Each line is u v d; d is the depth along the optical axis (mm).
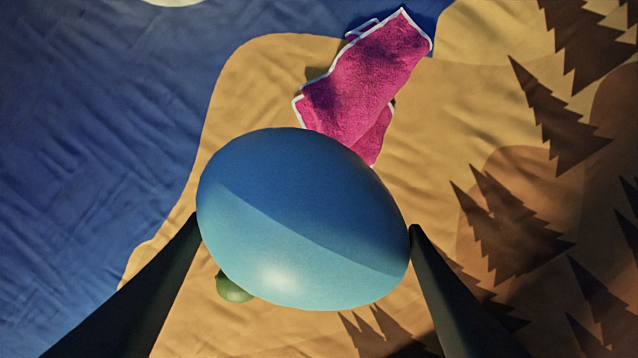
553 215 406
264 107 432
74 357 59
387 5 396
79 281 505
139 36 439
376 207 86
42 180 488
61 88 464
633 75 375
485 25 386
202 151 451
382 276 89
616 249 403
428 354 452
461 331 72
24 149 485
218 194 82
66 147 476
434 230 427
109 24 442
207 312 485
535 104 391
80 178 480
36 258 509
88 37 448
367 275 85
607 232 401
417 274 100
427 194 422
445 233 426
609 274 408
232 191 79
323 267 78
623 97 379
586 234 405
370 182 90
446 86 401
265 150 83
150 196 470
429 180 419
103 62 451
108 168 472
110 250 491
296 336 473
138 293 73
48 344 529
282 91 426
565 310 421
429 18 392
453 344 75
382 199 90
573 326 422
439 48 396
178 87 443
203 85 438
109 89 455
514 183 407
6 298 526
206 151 450
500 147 403
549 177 401
